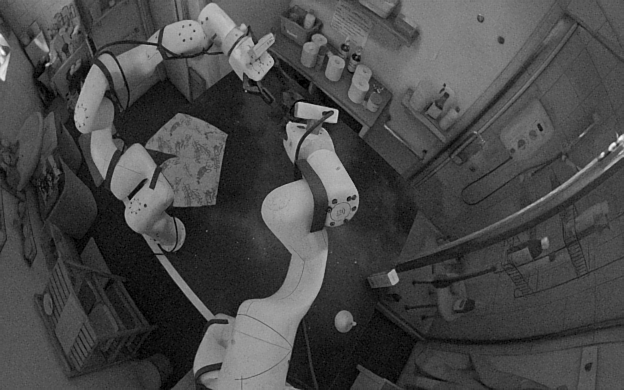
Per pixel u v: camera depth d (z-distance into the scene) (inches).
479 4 30.04
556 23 18.38
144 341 44.36
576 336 13.54
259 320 9.17
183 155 35.84
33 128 27.58
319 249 14.55
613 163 5.79
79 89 58.50
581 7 11.87
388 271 30.57
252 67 21.13
